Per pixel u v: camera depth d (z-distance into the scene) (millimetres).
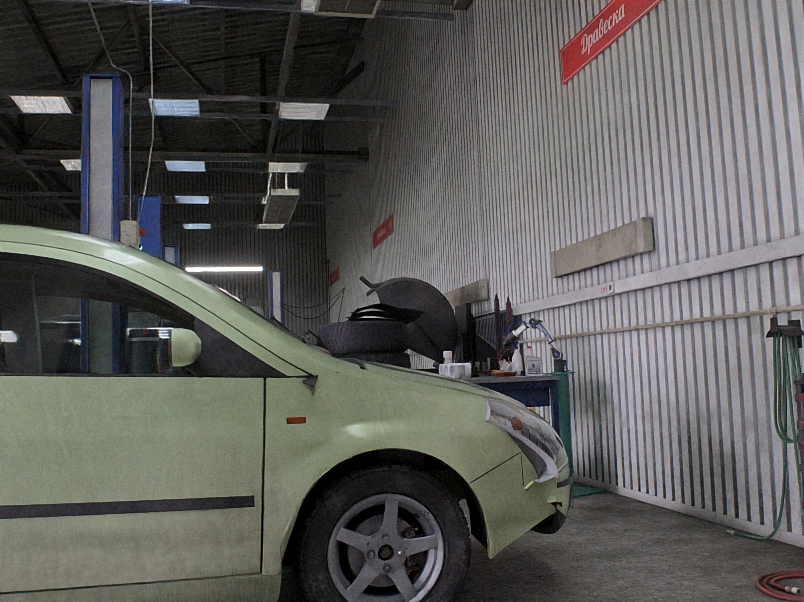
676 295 4511
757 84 3765
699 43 4231
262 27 13324
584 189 5650
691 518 4299
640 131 4882
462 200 8553
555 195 6150
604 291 5272
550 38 6173
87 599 2316
